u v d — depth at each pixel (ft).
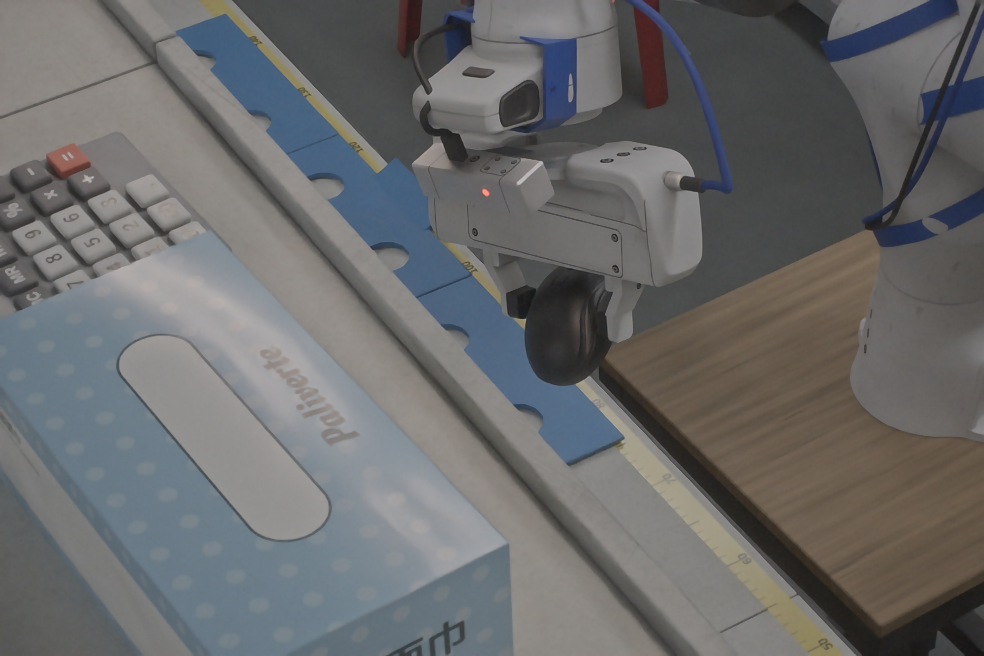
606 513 3.186
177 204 3.666
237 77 7.593
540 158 4.973
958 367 6.949
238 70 7.620
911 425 7.093
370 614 2.805
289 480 2.967
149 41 4.033
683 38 12.505
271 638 2.778
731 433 7.136
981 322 6.900
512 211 4.804
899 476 6.979
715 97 12.121
